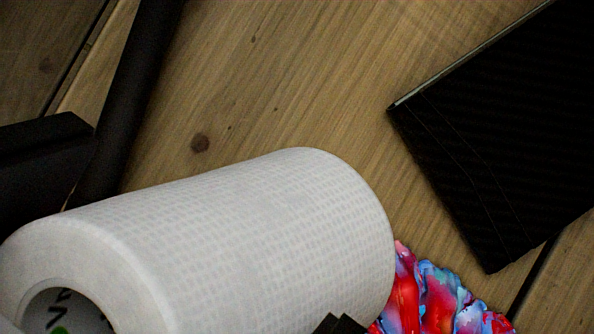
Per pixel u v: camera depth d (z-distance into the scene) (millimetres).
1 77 348
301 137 370
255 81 365
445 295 369
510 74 370
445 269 382
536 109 374
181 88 360
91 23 353
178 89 360
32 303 164
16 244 162
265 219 178
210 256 162
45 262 159
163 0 335
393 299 363
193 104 362
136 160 359
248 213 177
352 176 209
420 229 383
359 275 196
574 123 377
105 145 335
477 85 368
